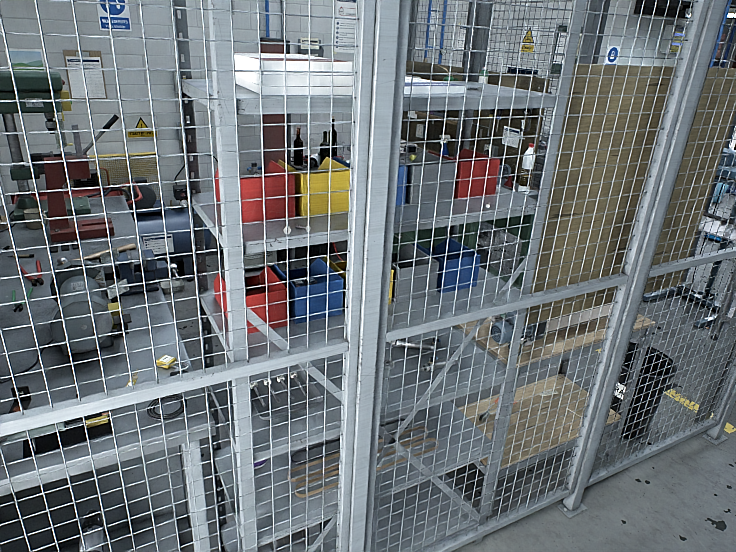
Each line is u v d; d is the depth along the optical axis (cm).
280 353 129.3
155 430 133.7
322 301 146.7
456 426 203.9
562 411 251.8
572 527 222.2
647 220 176.2
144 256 199.2
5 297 192.1
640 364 237.1
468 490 237.5
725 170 365.8
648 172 171.4
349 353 137.2
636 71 160.3
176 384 117.1
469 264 167.8
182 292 397.3
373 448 155.4
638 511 231.5
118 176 404.8
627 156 173.3
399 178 143.2
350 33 446.6
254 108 107.3
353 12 441.1
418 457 188.0
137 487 183.0
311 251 482.6
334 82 119.9
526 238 370.7
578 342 210.5
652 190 171.3
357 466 153.6
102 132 246.7
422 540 199.0
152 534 184.3
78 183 361.4
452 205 150.4
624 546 215.0
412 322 146.3
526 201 157.9
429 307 158.2
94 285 168.6
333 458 185.5
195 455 140.2
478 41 171.9
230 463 181.1
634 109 166.3
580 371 327.8
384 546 195.9
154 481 185.3
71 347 153.5
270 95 113.8
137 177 388.4
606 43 584.9
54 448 125.9
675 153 167.9
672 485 246.2
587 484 228.7
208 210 135.9
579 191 168.8
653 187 170.9
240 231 115.3
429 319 148.3
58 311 148.1
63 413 107.5
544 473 249.1
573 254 179.4
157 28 379.9
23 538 170.1
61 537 176.5
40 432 124.1
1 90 243.9
